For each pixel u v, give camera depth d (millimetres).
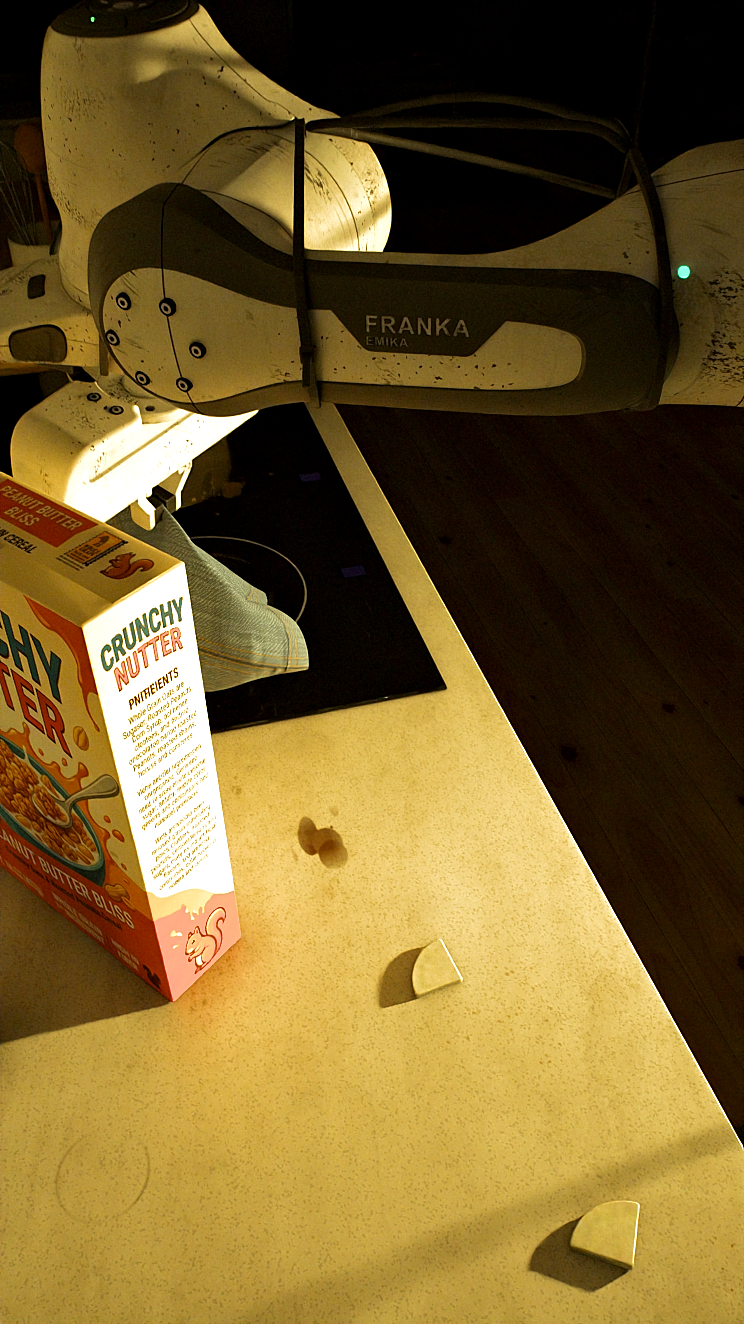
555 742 2015
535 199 4765
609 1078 599
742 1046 1520
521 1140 572
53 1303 511
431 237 4373
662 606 2353
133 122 471
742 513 2658
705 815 1867
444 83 5080
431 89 5077
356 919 686
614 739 2021
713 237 389
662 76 5229
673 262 389
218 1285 517
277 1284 517
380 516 1075
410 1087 596
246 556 1011
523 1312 507
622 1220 534
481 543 2559
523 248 402
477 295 394
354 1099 591
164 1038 621
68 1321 505
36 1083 600
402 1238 533
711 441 2959
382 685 861
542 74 6989
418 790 776
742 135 5669
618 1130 576
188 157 492
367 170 493
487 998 640
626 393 411
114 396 621
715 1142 570
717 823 1852
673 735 2028
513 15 7047
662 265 386
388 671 875
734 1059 1504
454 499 2723
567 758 1981
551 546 2547
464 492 2750
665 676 2165
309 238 452
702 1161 562
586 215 4590
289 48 4091
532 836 740
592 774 1948
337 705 842
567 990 644
